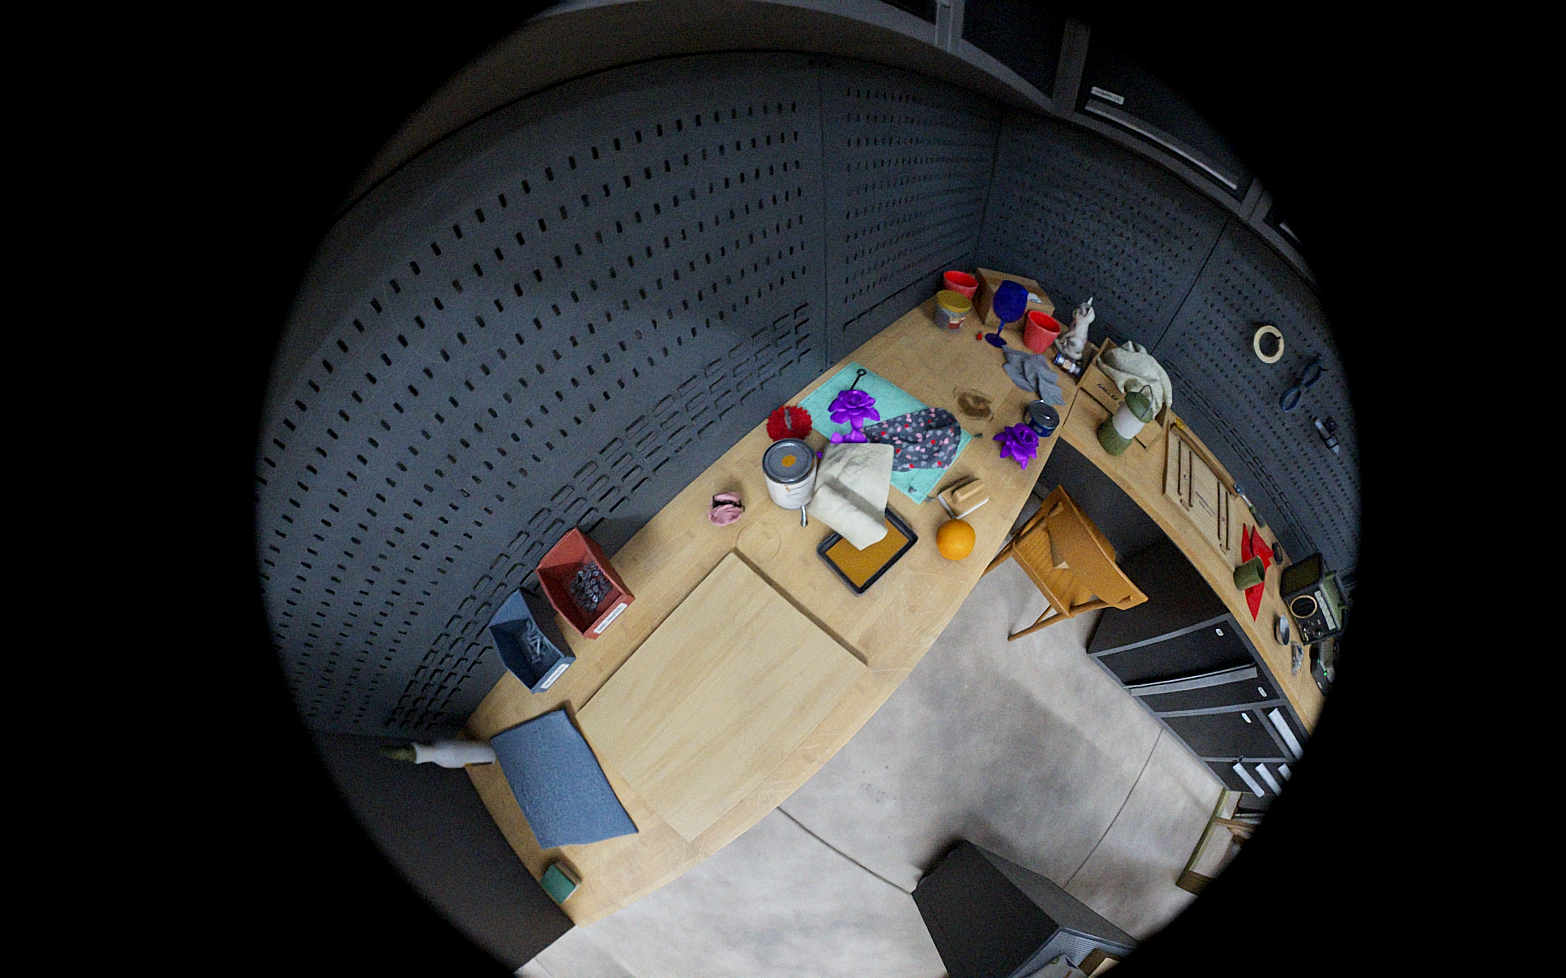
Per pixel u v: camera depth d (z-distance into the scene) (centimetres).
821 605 58.4
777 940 72.7
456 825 24.5
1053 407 76.3
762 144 31.1
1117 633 109.1
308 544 11.0
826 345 75.7
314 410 9.1
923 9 9.1
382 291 11.3
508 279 22.6
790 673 52.1
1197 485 61.5
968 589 58.0
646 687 51.2
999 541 61.5
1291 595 35.4
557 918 22.9
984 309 88.9
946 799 107.3
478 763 37.0
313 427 9.5
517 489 38.5
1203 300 45.3
